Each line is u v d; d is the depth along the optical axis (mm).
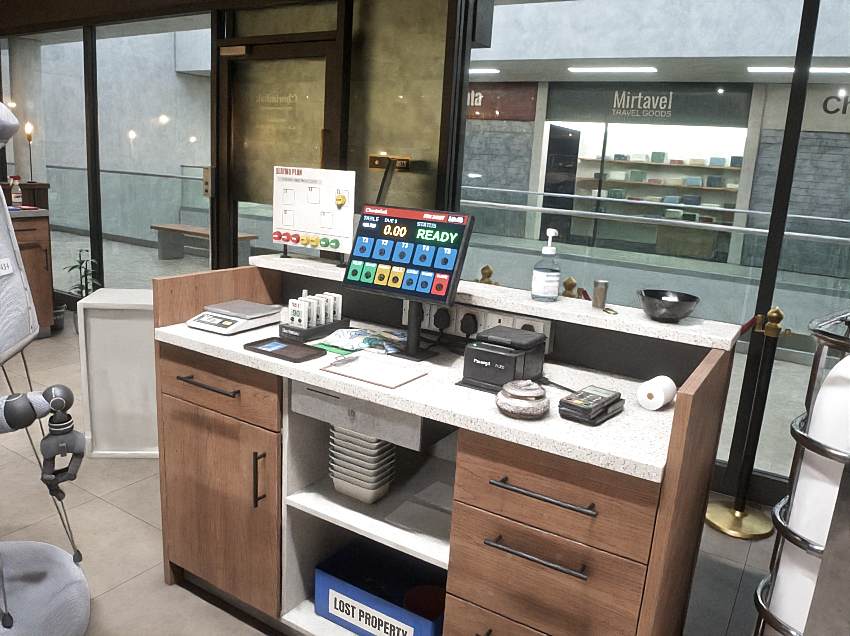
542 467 1442
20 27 5701
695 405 1302
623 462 1323
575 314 1777
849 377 1325
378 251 1843
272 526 1936
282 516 1936
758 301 2992
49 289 4998
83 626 1993
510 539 1515
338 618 1959
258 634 2073
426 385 1678
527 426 1450
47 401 1668
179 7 4619
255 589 2027
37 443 3283
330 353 1901
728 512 2948
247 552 2017
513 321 1972
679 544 1493
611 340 1869
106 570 2331
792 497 1508
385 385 1649
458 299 1958
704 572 2548
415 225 1804
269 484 1912
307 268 2245
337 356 1877
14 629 1774
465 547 1584
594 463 1356
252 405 1895
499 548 1482
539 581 1492
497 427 1462
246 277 2339
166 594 2229
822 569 1327
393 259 1814
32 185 5134
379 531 1761
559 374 1837
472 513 1558
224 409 1962
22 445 3248
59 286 6943
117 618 2092
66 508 2713
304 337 1982
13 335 1724
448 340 2122
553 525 1451
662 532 1324
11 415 1626
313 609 2031
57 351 4767
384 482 1923
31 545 2136
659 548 1332
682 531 1496
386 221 1853
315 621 1978
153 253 9503
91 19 5157
